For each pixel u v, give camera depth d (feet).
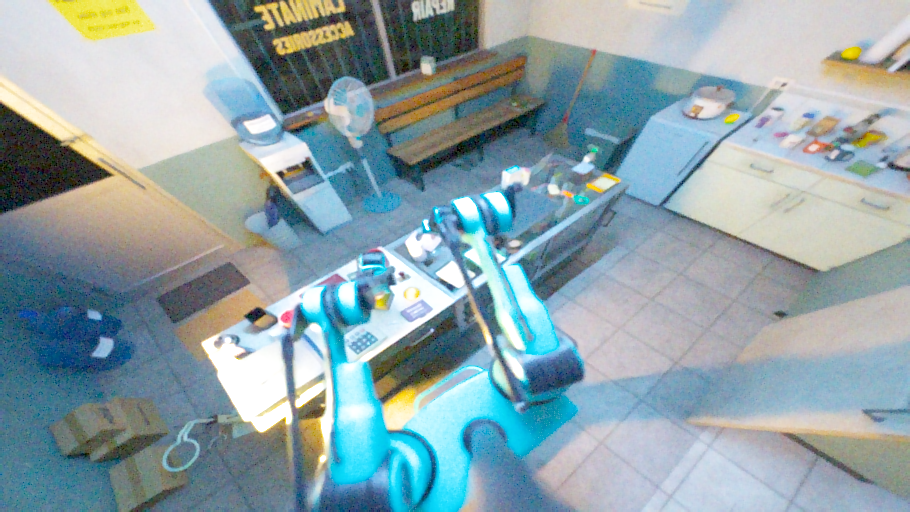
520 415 2.035
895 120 5.801
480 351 6.573
